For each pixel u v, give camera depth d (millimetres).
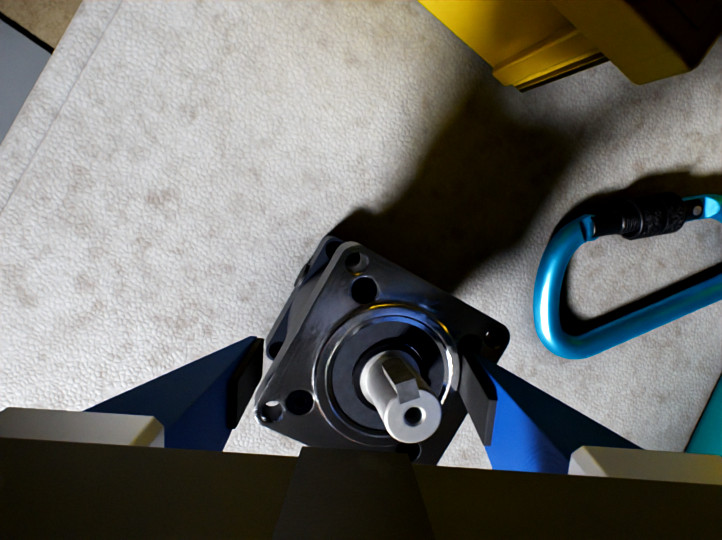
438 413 121
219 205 192
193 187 189
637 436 248
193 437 92
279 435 212
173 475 51
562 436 88
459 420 154
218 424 110
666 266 234
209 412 102
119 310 192
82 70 177
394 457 56
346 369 142
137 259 190
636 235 212
